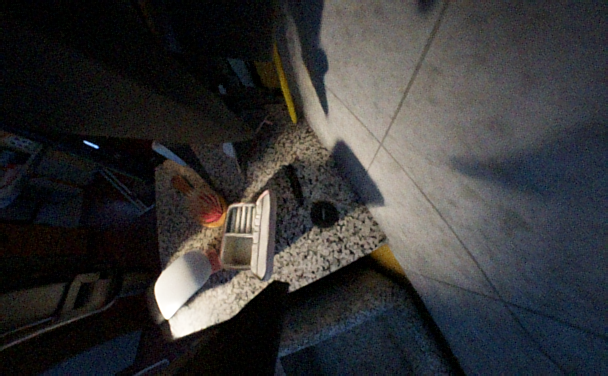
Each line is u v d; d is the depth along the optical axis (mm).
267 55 57
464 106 56
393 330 389
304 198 264
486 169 59
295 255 237
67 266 1535
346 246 225
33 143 821
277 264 239
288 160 296
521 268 59
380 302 216
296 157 294
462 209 80
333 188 258
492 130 51
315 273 223
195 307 244
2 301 117
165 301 204
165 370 266
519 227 55
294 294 500
